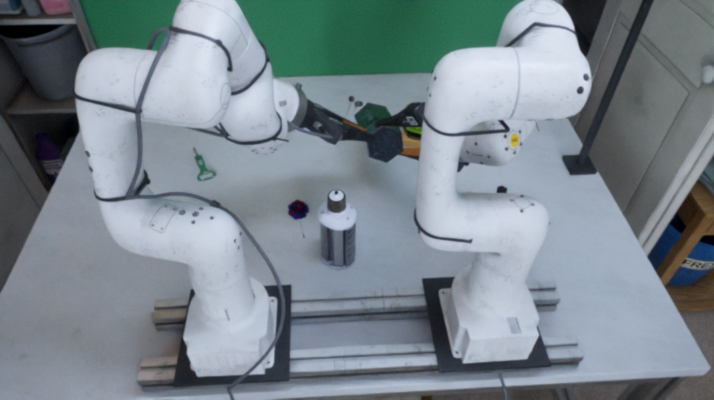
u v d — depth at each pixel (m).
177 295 0.971
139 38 1.378
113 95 0.563
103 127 0.596
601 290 0.978
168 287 0.984
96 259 1.030
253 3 1.328
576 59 0.558
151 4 1.315
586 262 1.024
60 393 0.841
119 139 0.621
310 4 1.338
